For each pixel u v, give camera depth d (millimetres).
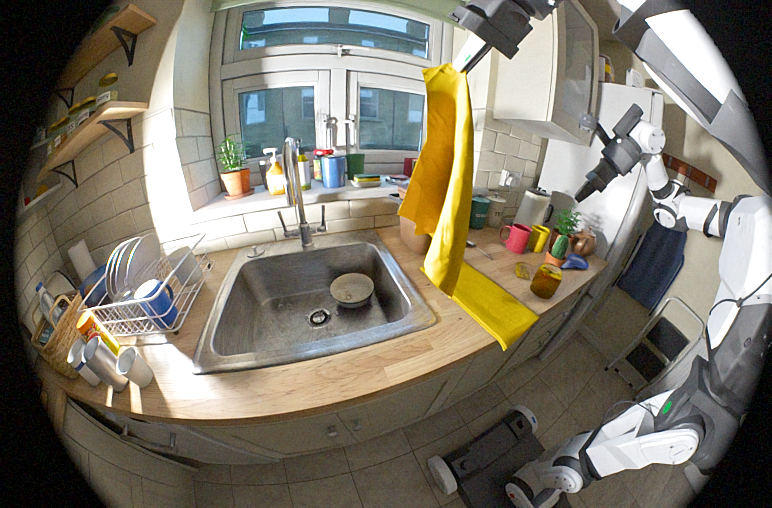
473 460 576
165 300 279
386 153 969
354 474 637
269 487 485
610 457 165
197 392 210
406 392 451
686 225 193
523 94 557
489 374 794
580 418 757
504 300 469
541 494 353
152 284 257
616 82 620
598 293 849
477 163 843
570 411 819
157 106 258
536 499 340
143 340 240
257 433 337
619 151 257
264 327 546
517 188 1027
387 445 780
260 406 229
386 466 685
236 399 227
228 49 409
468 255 665
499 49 166
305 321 588
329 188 696
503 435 669
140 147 286
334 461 681
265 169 656
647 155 236
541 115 527
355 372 307
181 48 205
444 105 255
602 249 733
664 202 248
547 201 744
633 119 196
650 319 760
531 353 1040
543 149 946
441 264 331
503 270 596
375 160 968
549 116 502
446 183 340
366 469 665
